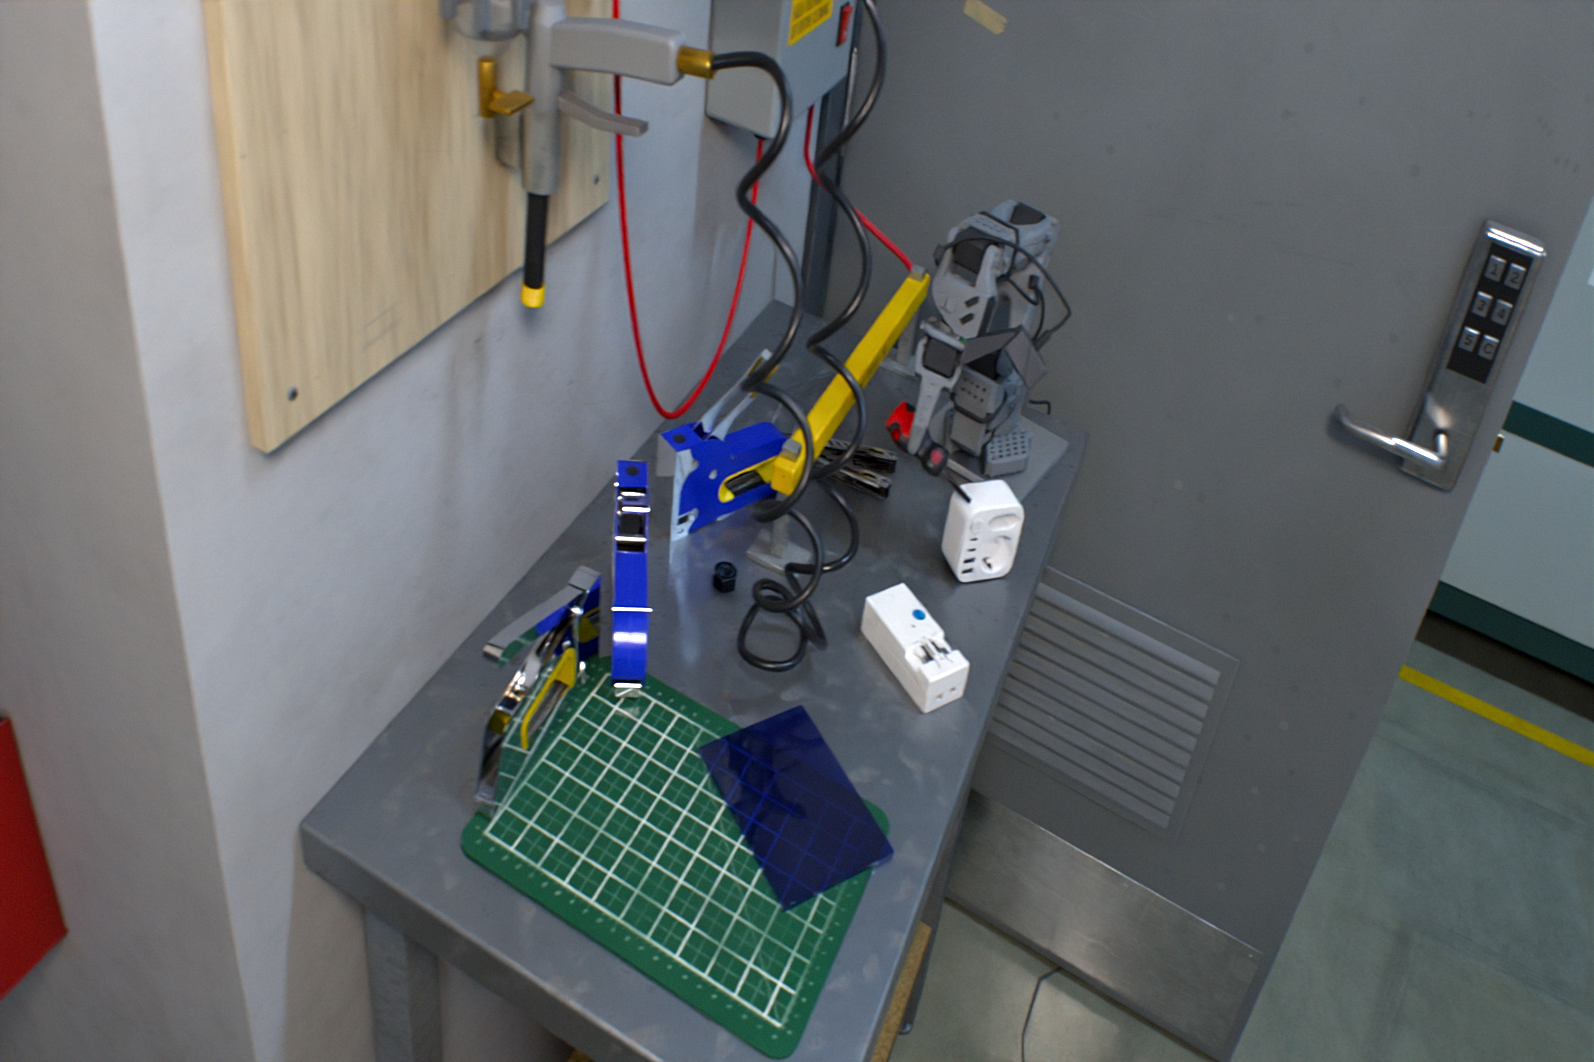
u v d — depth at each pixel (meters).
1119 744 1.809
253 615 0.796
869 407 1.438
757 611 1.068
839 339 1.546
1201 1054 1.975
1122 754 1.819
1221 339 1.521
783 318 1.564
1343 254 1.415
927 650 1.089
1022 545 1.282
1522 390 2.505
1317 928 2.197
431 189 0.829
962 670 1.081
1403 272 1.389
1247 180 1.437
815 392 1.445
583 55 0.821
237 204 0.672
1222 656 1.679
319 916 0.967
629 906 0.887
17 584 0.817
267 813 0.867
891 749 1.041
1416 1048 2.034
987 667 1.135
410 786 0.940
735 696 1.059
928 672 1.067
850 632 1.142
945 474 1.176
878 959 0.888
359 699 0.939
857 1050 0.834
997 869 2.030
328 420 0.816
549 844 0.916
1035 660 1.828
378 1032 1.055
